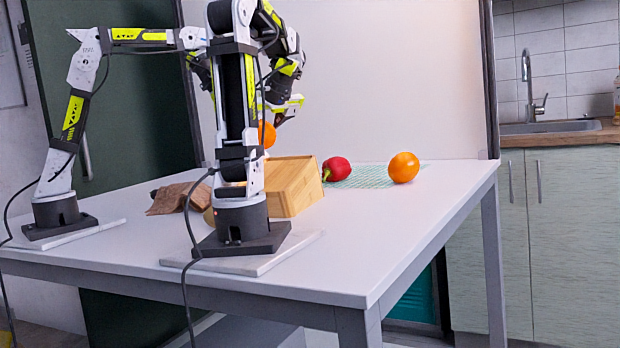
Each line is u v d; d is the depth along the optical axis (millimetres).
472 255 1867
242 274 709
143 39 1127
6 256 1039
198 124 2025
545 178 1686
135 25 2267
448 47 1458
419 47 1502
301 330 1454
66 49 1961
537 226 1729
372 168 1513
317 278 667
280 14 1733
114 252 914
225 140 834
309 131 1764
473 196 1162
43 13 1882
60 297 2616
